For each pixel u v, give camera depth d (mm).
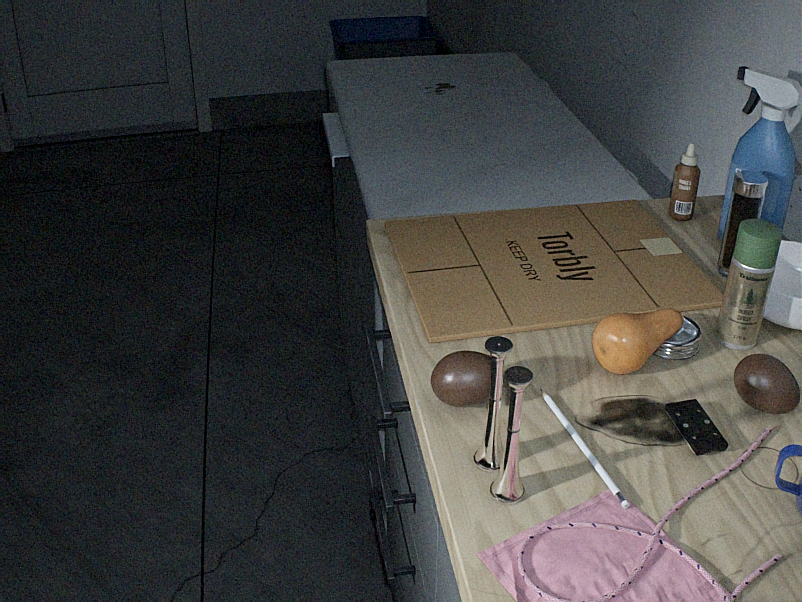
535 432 874
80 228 3200
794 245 1100
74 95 3824
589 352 990
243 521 1959
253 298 2772
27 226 3224
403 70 2043
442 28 3587
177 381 2404
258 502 2012
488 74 2017
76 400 2327
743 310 963
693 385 935
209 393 2360
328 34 3885
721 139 1403
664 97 1601
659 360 976
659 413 895
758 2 1230
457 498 797
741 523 759
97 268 2942
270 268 2933
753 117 1292
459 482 814
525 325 1023
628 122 1787
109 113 3902
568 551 737
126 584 1791
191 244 3081
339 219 2146
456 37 3340
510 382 719
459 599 879
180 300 2764
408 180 1506
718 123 1406
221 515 1974
